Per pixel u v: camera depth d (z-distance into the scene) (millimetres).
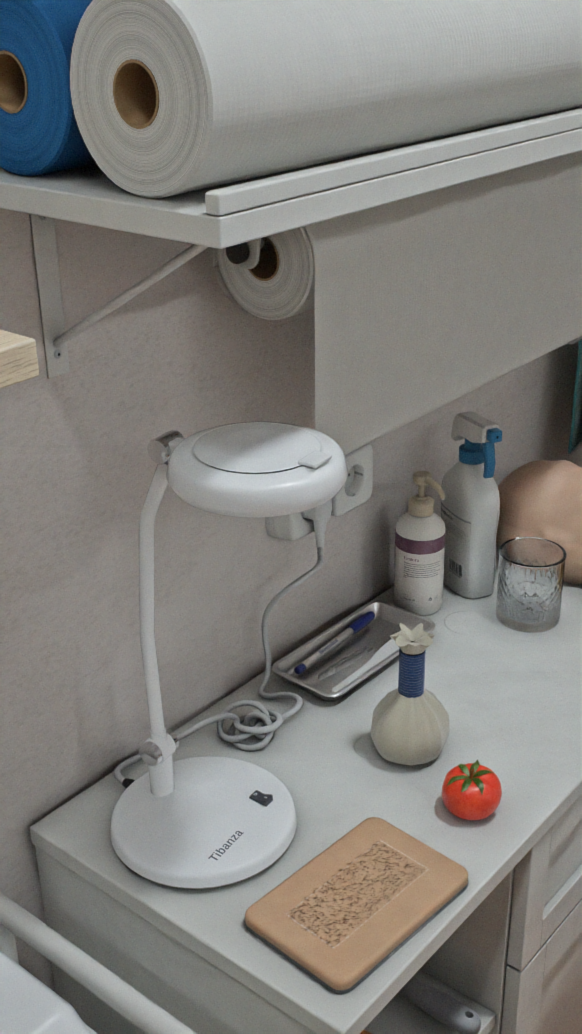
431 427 1562
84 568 1130
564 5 1014
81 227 1017
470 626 1470
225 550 1291
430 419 1555
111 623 1180
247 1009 1009
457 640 1441
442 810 1158
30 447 1038
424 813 1154
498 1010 1258
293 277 1050
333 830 1134
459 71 902
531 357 1397
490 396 1666
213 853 1074
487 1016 1258
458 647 1427
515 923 1201
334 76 790
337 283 1065
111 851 1112
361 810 1160
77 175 857
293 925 1006
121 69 747
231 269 1096
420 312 1184
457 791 1127
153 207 750
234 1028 1034
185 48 707
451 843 1115
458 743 1255
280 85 752
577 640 1437
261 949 1000
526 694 1335
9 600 1066
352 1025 931
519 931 1201
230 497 868
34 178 848
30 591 1083
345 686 1323
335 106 801
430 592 1481
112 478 1127
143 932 1079
